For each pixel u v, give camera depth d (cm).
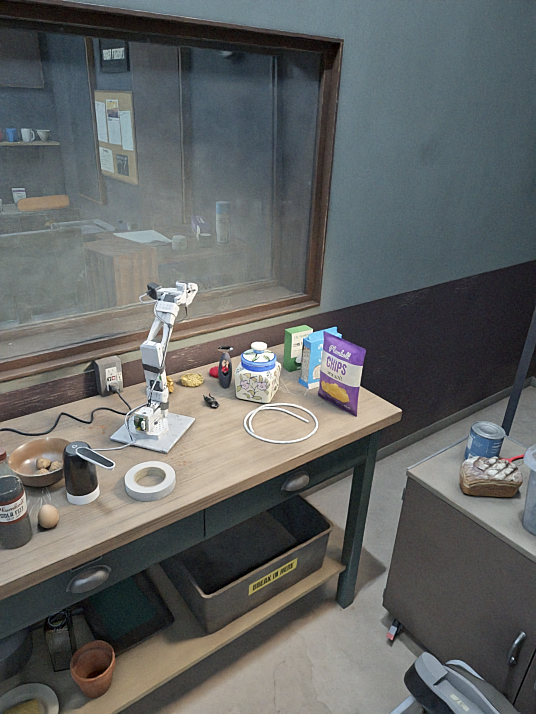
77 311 255.4
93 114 369.7
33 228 426.5
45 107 439.6
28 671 154.6
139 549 125.1
